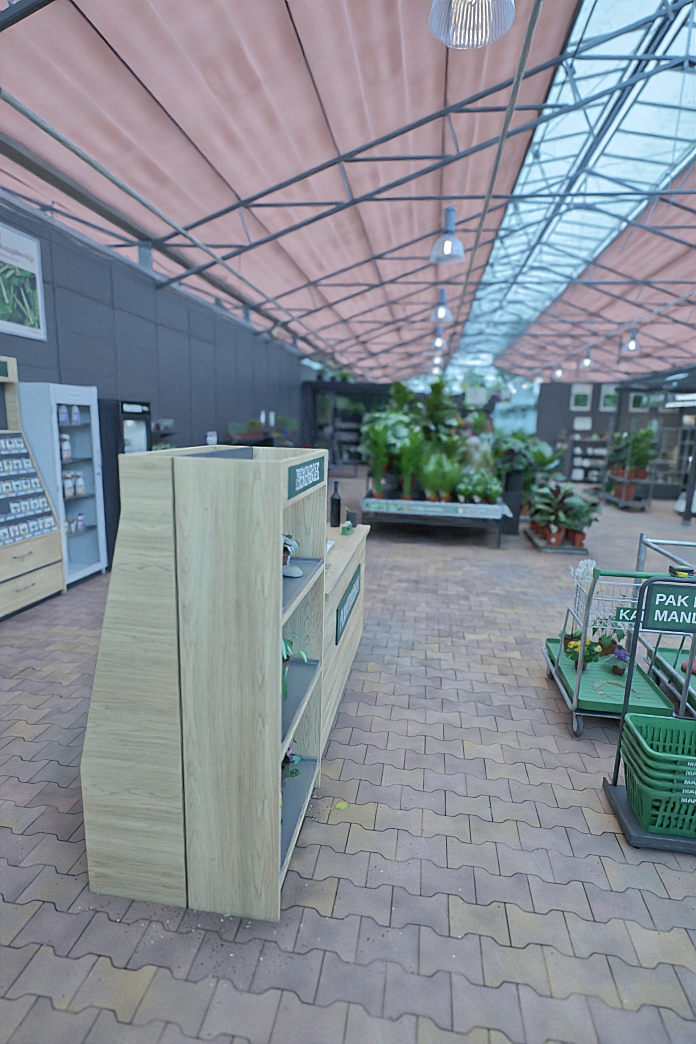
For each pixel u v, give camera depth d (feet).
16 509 14.512
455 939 5.764
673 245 36.408
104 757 5.798
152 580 5.312
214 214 22.299
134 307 21.648
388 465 25.869
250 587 5.175
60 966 5.351
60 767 8.336
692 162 26.622
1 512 14.066
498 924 5.954
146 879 6.031
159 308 23.601
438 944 5.703
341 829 7.260
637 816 7.397
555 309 60.478
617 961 5.583
